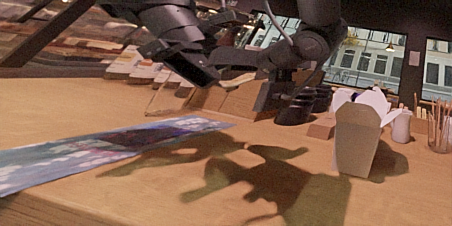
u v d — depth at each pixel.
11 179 0.166
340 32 0.234
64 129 0.254
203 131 0.314
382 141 0.414
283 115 0.412
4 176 0.168
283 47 0.224
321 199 0.209
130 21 0.245
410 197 0.240
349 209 0.202
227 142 0.295
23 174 0.173
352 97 0.430
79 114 0.300
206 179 0.209
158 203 0.169
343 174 0.264
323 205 0.201
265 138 0.331
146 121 0.316
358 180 0.256
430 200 0.241
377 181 0.262
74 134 0.247
